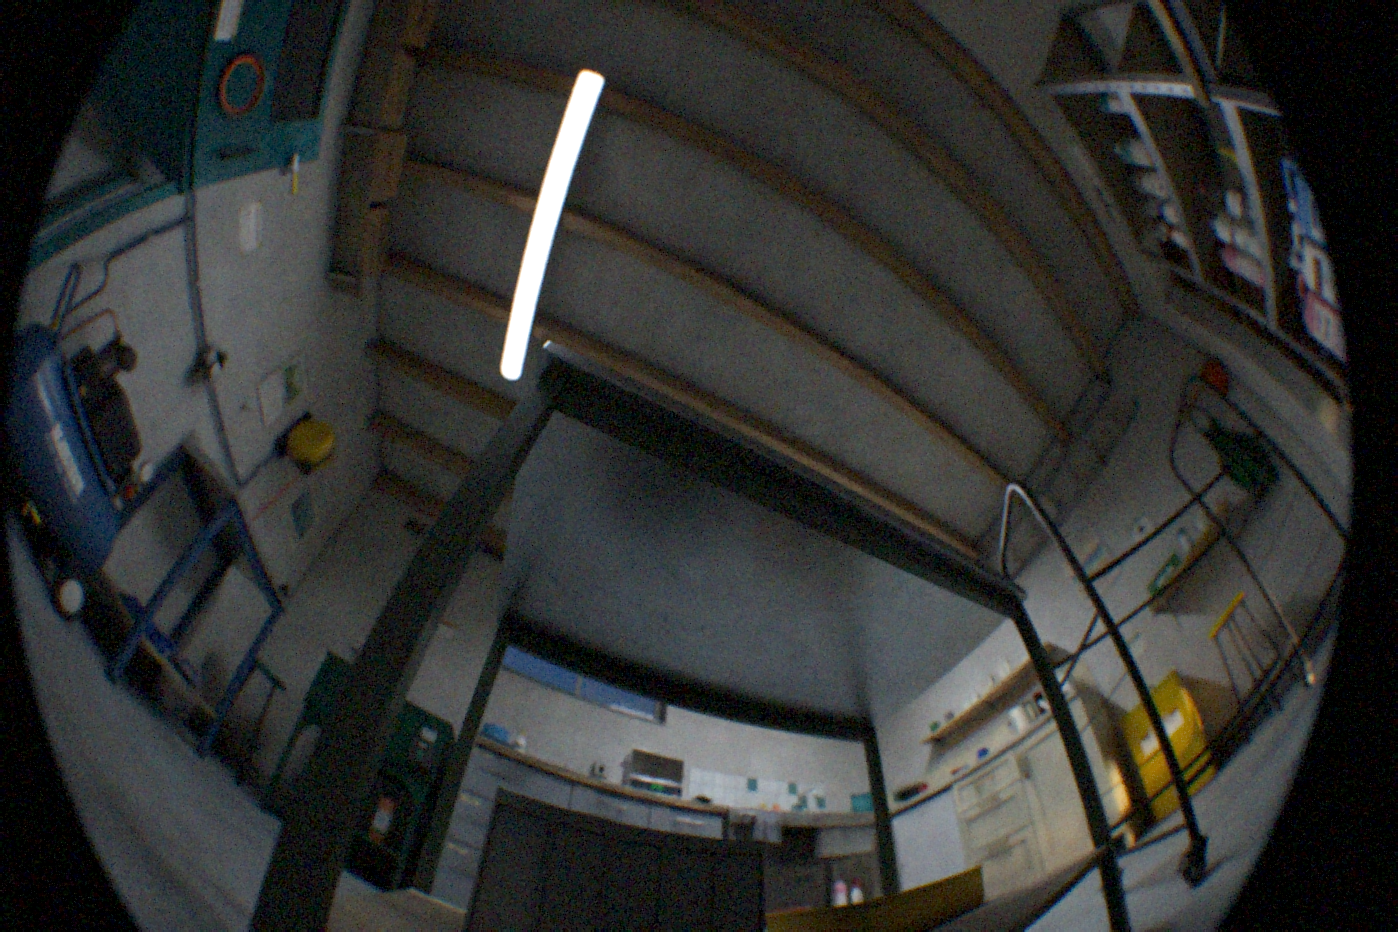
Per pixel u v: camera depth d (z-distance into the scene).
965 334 2.013
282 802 1.077
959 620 0.830
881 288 2.010
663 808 1.760
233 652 1.272
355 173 1.360
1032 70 0.878
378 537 2.627
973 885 0.475
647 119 1.565
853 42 1.341
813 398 2.402
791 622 0.842
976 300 1.942
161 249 0.479
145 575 0.617
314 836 0.114
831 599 0.796
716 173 1.802
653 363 2.374
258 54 0.346
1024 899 0.274
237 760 1.016
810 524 0.630
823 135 1.635
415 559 0.283
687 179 1.829
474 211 1.934
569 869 0.376
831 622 0.837
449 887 1.051
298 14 0.478
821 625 0.844
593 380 0.587
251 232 0.937
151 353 0.565
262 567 1.137
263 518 1.533
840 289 2.047
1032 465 2.469
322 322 1.697
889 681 0.979
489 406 2.427
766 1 1.289
